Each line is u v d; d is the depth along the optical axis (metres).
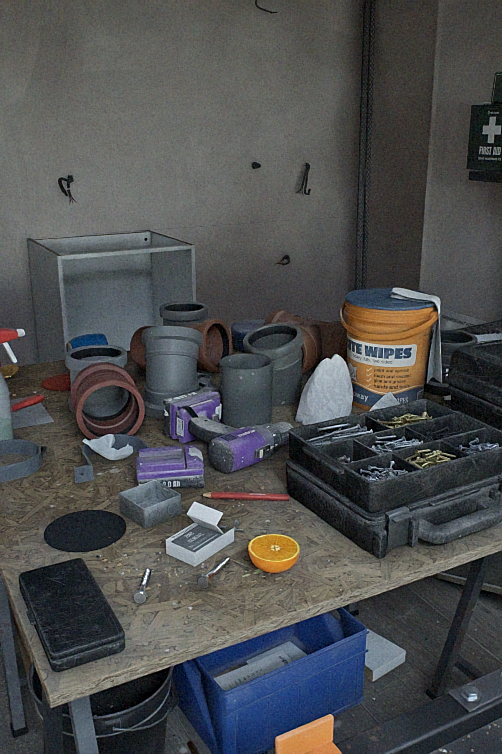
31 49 3.190
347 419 1.279
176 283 3.408
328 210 4.135
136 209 3.614
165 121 3.557
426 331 1.557
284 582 1.003
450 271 3.154
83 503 1.216
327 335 1.806
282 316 1.903
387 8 3.799
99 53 3.326
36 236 3.425
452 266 3.138
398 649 1.958
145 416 1.582
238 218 3.887
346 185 4.144
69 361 1.559
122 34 3.349
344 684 1.764
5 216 3.336
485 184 2.905
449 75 2.984
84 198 3.480
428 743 0.705
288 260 4.060
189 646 0.879
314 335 1.799
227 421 1.523
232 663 1.954
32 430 1.510
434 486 1.104
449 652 1.755
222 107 3.672
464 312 3.117
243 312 4.063
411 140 3.795
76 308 3.553
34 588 0.945
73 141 3.382
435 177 3.146
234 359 1.568
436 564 1.047
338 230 4.204
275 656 1.920
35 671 1.571
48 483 1.285
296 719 1.705
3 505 1.210
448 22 2.943
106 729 1.430
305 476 1.178
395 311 1.510
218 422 1.508
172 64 3.495
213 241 3.857
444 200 3.120
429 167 3.168
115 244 3.542
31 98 3.246
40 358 3.545
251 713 1.617
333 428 1.248
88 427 1.437
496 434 1.218
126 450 1.416
